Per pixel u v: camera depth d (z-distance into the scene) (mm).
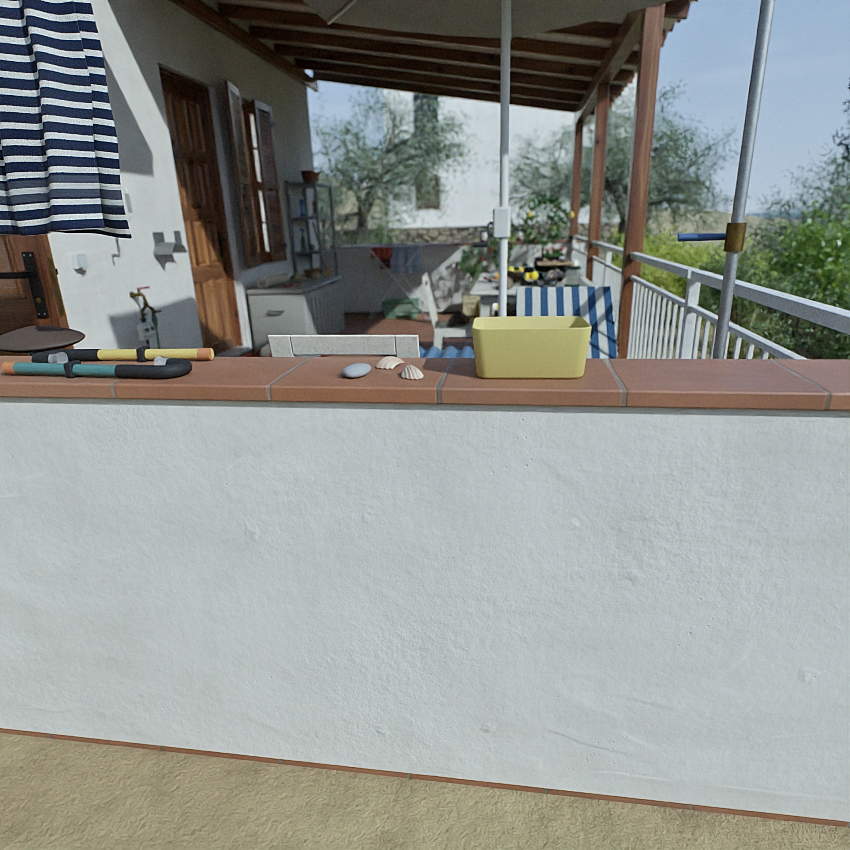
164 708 1332
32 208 1202
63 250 3351
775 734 1115
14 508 1200
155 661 1286
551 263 5011
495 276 4414
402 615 1148
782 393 889
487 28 3064
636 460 973
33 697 1383
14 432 1136
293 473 1077
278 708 1280
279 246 6336
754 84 971
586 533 1031
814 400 885
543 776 1235
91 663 1317
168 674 1294
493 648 1143
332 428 1034
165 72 4372
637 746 1172
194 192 4889
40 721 1408
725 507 978
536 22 3003
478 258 7375
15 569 1256
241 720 1309
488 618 1121
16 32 1106
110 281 3744
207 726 1331
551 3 2833
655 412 941
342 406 1017
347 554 1119
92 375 1094
